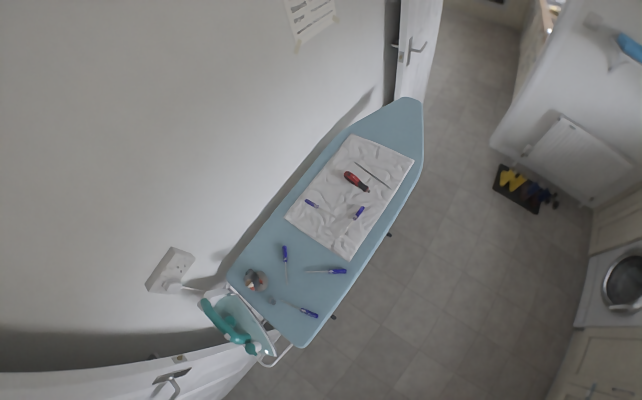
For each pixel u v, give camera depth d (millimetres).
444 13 2711
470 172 1566
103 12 189
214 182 568
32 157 200
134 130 335
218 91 438
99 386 287
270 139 661
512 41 2158
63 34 162
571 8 480
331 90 774
